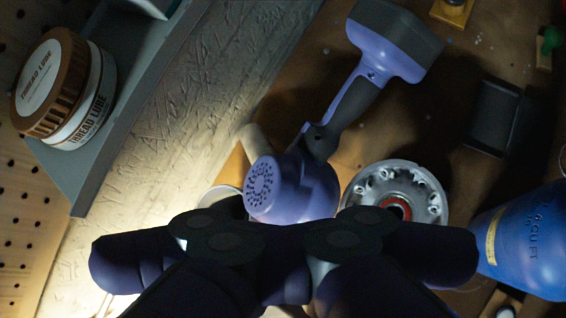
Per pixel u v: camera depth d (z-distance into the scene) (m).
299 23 0.519
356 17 0.311
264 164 0.356
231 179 0.525
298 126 0.507
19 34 0.189
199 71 0.402
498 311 0.330
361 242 0.090
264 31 0.462
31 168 0.246
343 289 0.077
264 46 0.479
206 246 0.091
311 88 0.514
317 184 0.345
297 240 0.093
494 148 0.406
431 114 0.447
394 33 0.272
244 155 0.526
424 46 0.284
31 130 0.165
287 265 0.089
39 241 0.280
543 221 0.163
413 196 0.349
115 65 0.196
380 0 0.289
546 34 0.347
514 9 0.428
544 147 0.370
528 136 0.382
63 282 0.361
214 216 0.107
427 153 0.438
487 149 0.409
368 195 0.371
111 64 0.192
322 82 0.510
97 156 0.175
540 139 0.375
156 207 0.455
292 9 0.486
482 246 0.281
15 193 0.240
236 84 0.471
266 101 0.533
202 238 0.094
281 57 0.527
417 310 0.064
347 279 0.078
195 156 0.474
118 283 0.090
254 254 0.087
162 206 0.464
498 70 0.423
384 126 0.466
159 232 0.099
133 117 0.185
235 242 0.092
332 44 0.518
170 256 0.095
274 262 0.089
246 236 0.095
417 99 0.457
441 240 0.091
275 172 0.337
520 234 0.179
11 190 0.235
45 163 0.209
